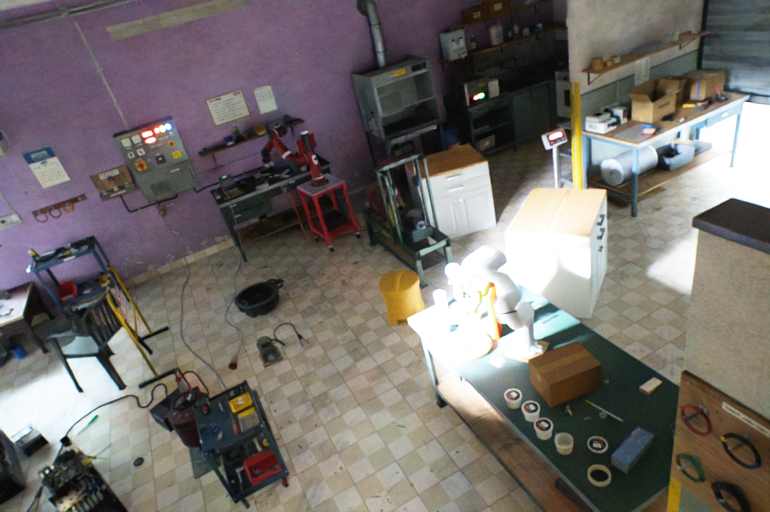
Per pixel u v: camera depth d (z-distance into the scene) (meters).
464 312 3.036
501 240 5.478
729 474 1.513
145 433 4.120
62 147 5.498
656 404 2.407
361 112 6.788
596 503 2.072
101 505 3.373
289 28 6.034
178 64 5.673
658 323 3.966
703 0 5.520
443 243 4.909
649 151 5.464
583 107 5.365
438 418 3.635
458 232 5.708
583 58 5.115
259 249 6.509
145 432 4.130
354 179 7.177
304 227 6.780
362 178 7.225
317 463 3.522
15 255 5.701
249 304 5.182
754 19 5.160
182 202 6.269
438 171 5.377
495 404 2.609
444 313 3.324
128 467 3.850
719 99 5.347
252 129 6.299
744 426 1.386
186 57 5.681
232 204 5.933
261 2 5.797
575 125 5.461
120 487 3.703
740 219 1.218
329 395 4.055
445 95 7.263
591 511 2.608
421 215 5.072
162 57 5.580
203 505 3.423
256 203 6.056
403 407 3.790
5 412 4.744
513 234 4.049
